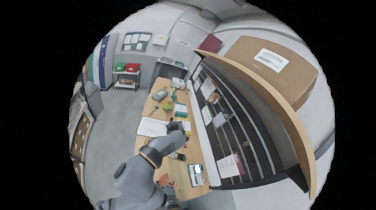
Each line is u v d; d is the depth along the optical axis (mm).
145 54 1133
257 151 361
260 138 360
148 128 640
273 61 120
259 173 321
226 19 524
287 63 81
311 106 112
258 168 334
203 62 1019
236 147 485
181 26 756
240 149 461
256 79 171
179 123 236
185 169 631
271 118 341
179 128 219
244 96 504
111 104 1079
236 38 488
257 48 150
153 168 129
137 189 77
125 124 1184
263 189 294
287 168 204
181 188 513
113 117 1035
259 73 175
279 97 121
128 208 63
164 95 945
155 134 652
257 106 420
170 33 871
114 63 752
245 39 176
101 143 652
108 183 436
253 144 389
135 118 1394
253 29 251
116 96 1245
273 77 139
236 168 455
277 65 114
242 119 468
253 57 178
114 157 764
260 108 402
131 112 1389
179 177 563
